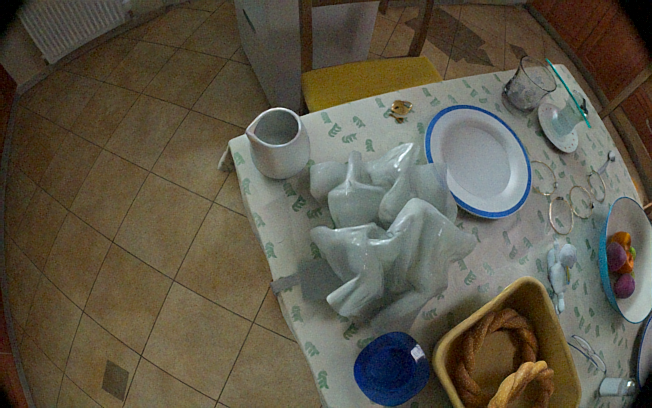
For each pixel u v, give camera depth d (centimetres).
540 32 176.2
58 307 104.2
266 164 39.7
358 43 107.3
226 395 100.3
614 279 41.3
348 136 47.7
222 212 121.6
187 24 155.9
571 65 167.7
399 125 48.8
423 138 48.3
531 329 36.9
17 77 128.3
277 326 109.5
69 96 139.1
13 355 88.6
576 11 137.2
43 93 140.6
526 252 43.2
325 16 89.2
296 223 43.2
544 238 44.1
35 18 96.4
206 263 115.2
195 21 156.7
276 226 43.0
